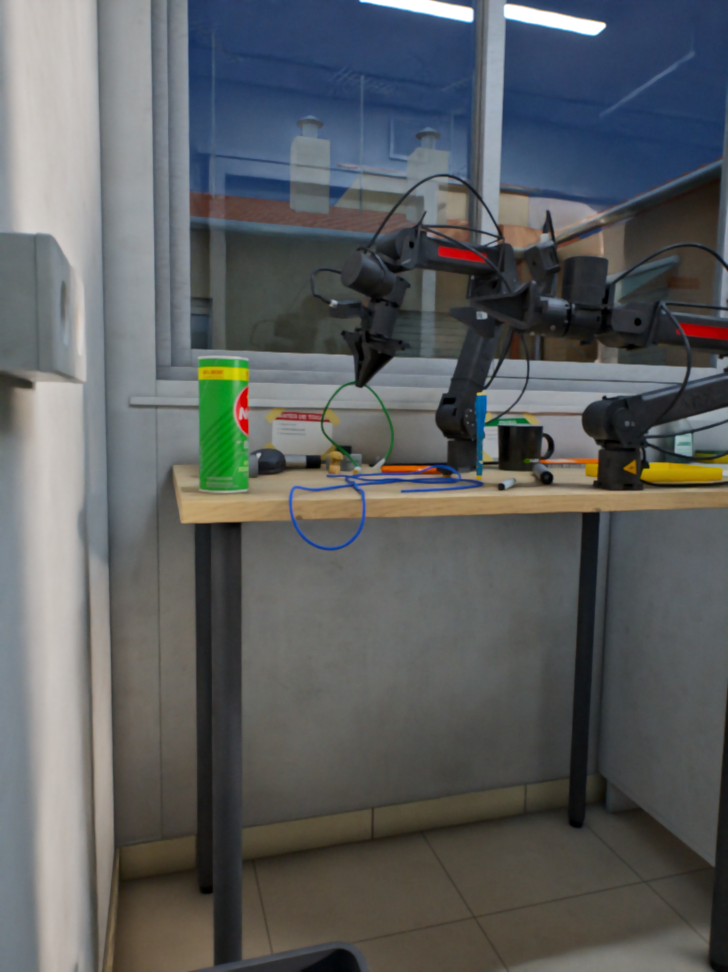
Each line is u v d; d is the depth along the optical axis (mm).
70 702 778
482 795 1669
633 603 1621
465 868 1499
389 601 1559
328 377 1509
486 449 1589
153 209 1350
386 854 1543
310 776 1547
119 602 1392
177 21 1392
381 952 1260
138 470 1377
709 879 1475
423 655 1597
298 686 1518
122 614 1396
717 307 1002
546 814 1708
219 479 900
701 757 1422
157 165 1368
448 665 1618
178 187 1424
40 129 627
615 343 1019
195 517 829
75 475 851
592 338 999
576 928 1327
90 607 1008
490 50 1549
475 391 1319
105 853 1205
